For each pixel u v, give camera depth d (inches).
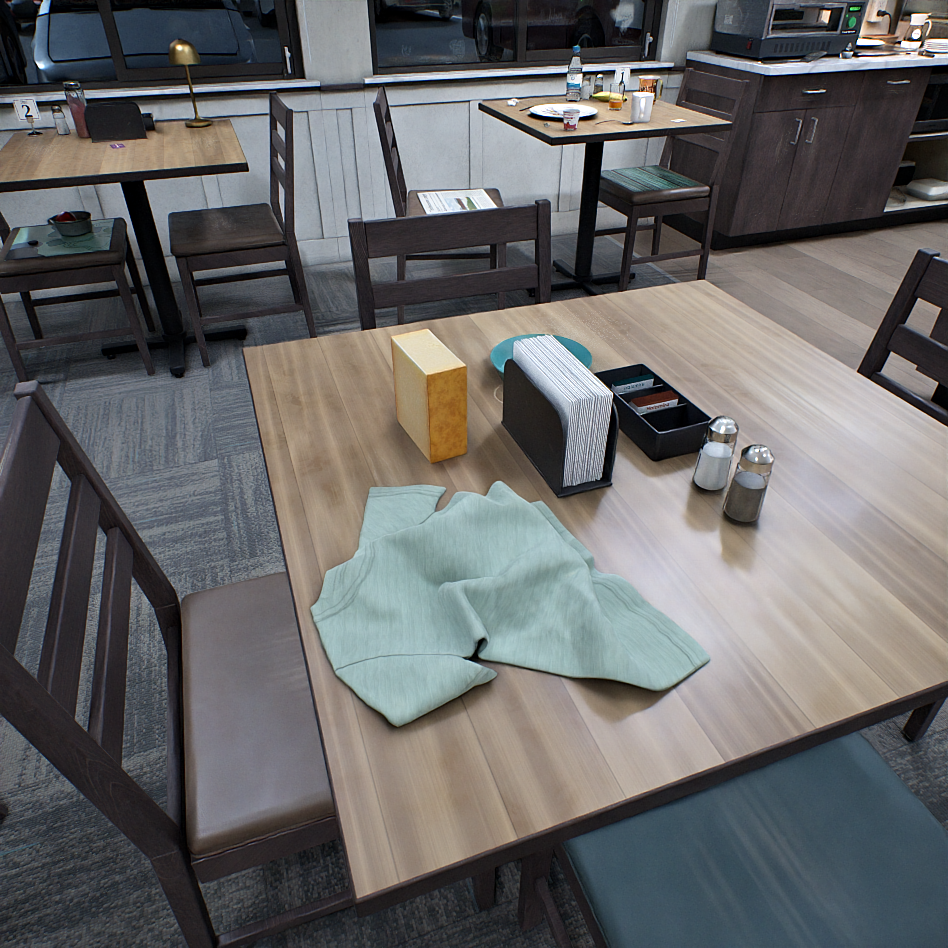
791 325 117.09
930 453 36.02
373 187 135.57
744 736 23.10
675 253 122.93
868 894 29.42
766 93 126.12
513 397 35.90
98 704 29.16
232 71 119.53
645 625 26.50
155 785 52.78
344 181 133.46
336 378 42.46
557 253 145.16
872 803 32.56
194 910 34.13
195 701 37.07
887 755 54.60
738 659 25.60
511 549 29.16
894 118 138.36
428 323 48.68
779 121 130.19
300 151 127.95
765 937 28.15
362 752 22.67
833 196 144.14
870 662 25.48
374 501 32.62
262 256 99.56
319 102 124.19
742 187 135.59
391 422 38.49
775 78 125.06
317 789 33.16
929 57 132.52
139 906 46.09
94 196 120.80
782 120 130.28
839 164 140.15
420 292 57.21
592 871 30.26
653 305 51.05
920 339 48.38
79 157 88.20
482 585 26.05
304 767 34.06
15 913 45.78
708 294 52.66
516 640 26.07
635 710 23.90
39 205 119.11
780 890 29.56
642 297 52.23
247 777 33.65
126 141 95.56
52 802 51.74
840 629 26.72
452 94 130.83
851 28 129.89
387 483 34.09
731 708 23.95
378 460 35.63
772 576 28.98
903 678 24.92
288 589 43.56
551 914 38.68
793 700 24.20
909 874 30.05
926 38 144.44
